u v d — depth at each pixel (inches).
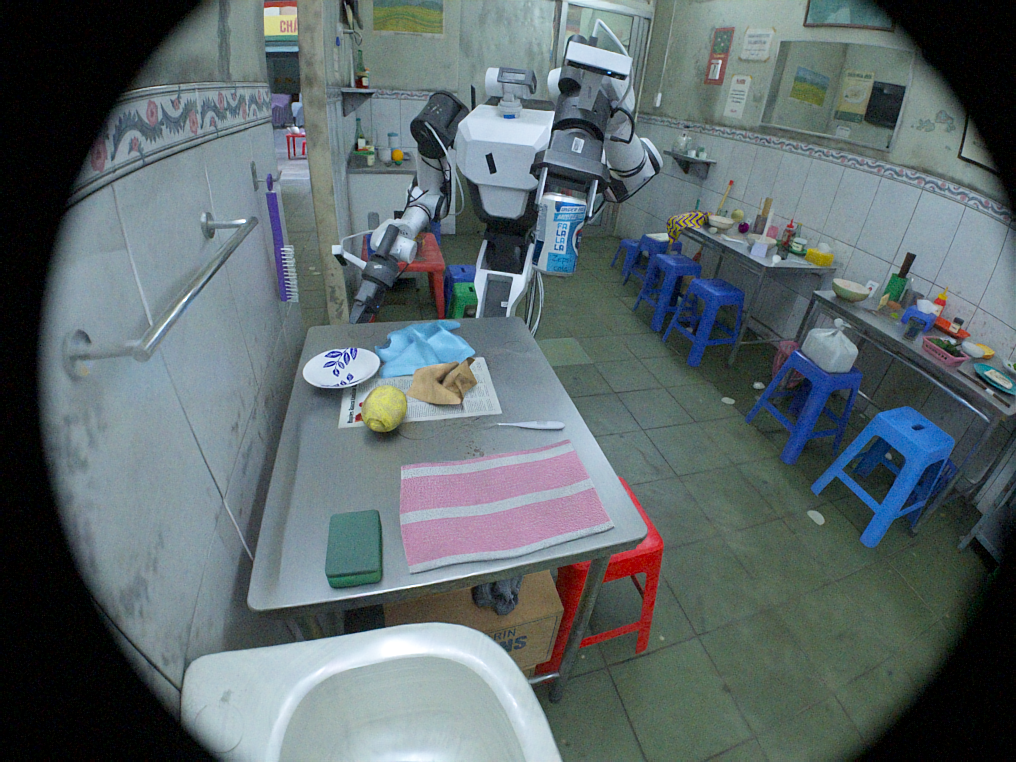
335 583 20.00
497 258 53.72
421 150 47.64
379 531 22.35
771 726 39.75
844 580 55.44
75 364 10.27
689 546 58.99
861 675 44.14
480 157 43.64
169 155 16.85
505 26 138.64
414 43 132.55
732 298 96.22
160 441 15.40
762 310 118.35
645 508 64.11
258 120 29.86
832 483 71.91
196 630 15.74
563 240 24.77
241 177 26.62
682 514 63.76
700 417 84.70
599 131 26.00
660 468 71.59
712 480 70.33
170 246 17.07
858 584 54.92
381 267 46.41
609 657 45.54
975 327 67.74
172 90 15.99
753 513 64.98
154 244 15.67
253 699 13.41
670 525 61.85
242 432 24.64
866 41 77.55
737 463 74.34
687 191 143.85
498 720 15.36
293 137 313.09
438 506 25.04
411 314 109.46
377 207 106.20
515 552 22.96
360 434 29.59
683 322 122.04
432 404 33.12
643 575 54.63
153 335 11.40
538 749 13.47
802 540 61.08
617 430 78.80
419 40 132.48
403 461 27.92
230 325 24.06
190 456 17.81
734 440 79.63
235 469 22.93
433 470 27.26
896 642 47.37
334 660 15.14
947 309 72.61
